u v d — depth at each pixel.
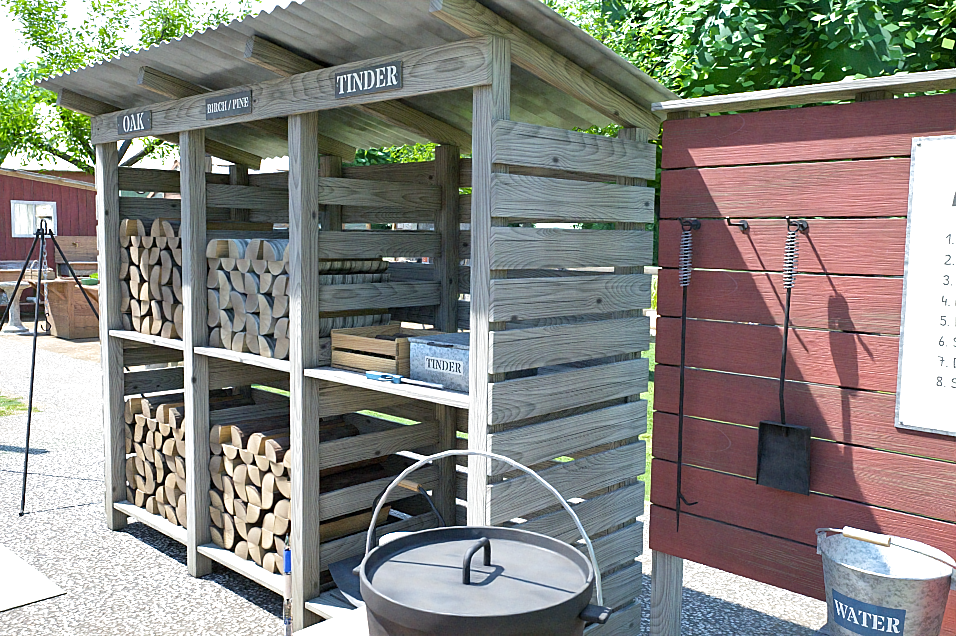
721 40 37.934
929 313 1.979
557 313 2.384
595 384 2.541
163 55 2.974
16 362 8.890
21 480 4.692
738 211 2.293
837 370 2.137
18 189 14.053
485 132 2.177
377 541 3.131
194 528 3.374
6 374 8.140
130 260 3.774
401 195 3.088
